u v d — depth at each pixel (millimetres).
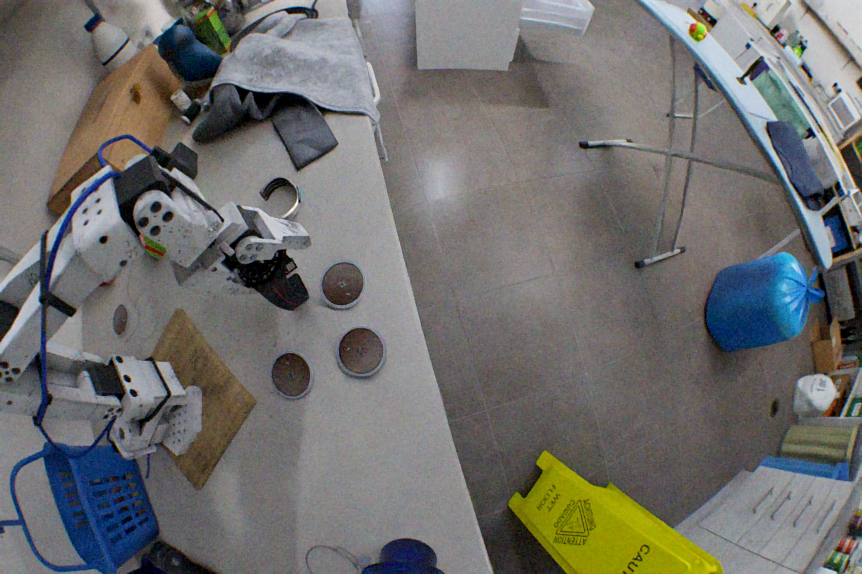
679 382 1151
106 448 199
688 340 1198
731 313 1028
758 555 403
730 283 1101
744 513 673
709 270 1287
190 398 243
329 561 233
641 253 1295
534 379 1160
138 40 335
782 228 1401
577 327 1210
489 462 1082
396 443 269
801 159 425
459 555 240
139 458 242
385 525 248
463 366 1170
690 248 1313
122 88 237
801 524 336
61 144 218
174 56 279
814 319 1230
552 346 1191
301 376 277
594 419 1120
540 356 1181
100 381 131
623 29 1826
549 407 1134
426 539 245
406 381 284
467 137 1414
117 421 177
